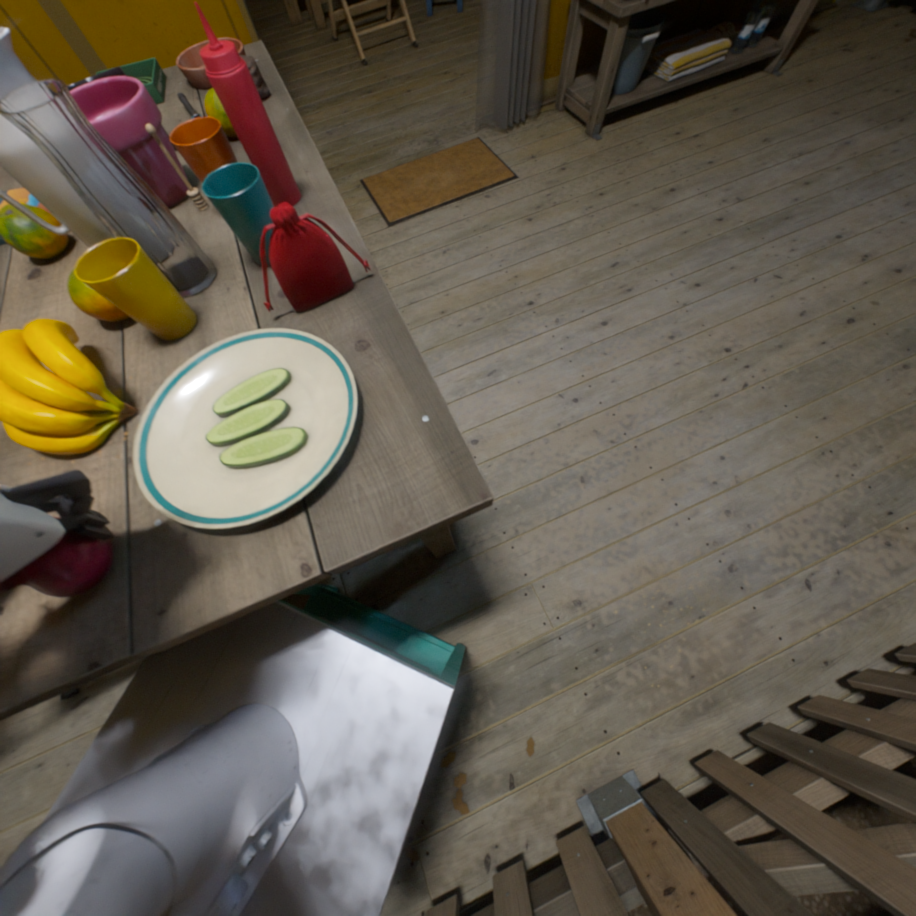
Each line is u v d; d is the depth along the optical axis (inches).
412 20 106.04
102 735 18.29
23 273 22.09
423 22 104.76
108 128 19.15
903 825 19.59
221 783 13.29
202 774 12.96
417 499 13.89
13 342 14.96
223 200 16.67
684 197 63.73
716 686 34.65
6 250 23.27
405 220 67.88
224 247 21.41
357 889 15.15
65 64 51.90
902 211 57.85
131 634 12.86
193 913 12.87
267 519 14.09
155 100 29.95
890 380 46.02
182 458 15.19
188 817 11.59
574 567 40.09
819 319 50.74
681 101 76.28
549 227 63.58
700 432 45.35
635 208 63.66
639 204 64.01
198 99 29.94
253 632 19.69
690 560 39.35
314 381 16.29
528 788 32.69
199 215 23.00
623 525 41.50
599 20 62.54
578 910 24.44
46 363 14.26
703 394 47.49
